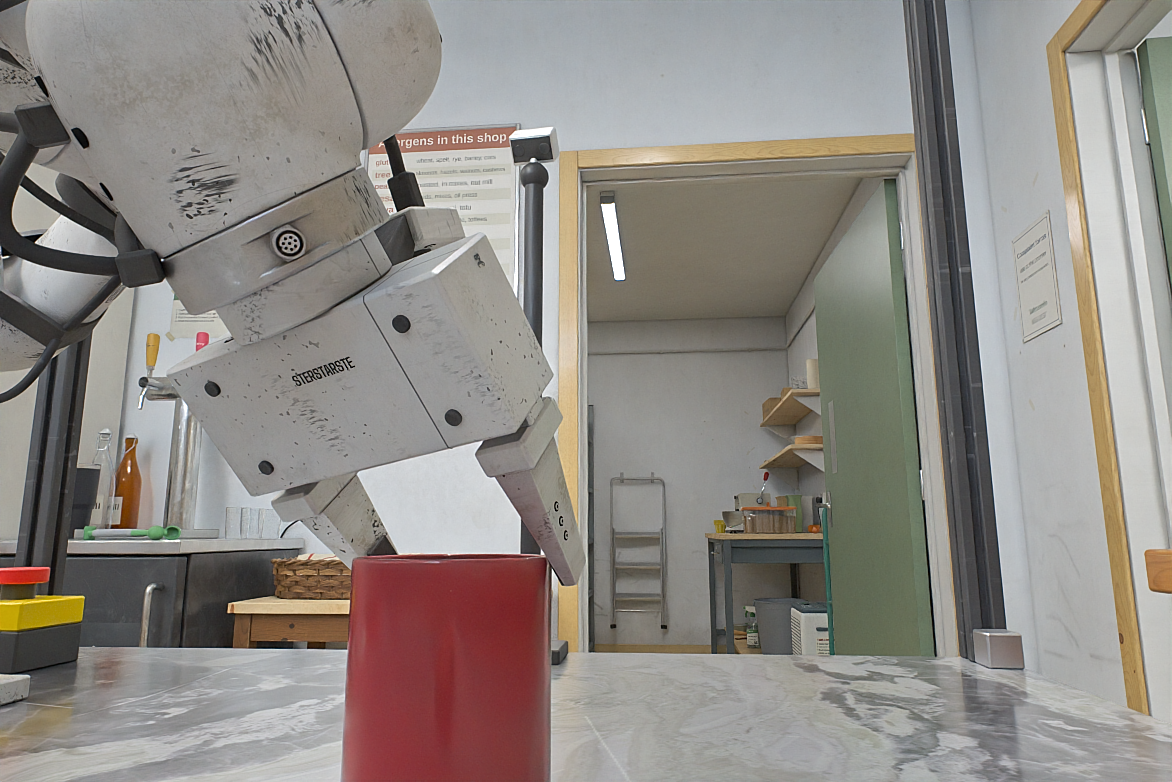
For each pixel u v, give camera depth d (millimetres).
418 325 248
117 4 212
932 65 732
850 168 2434
